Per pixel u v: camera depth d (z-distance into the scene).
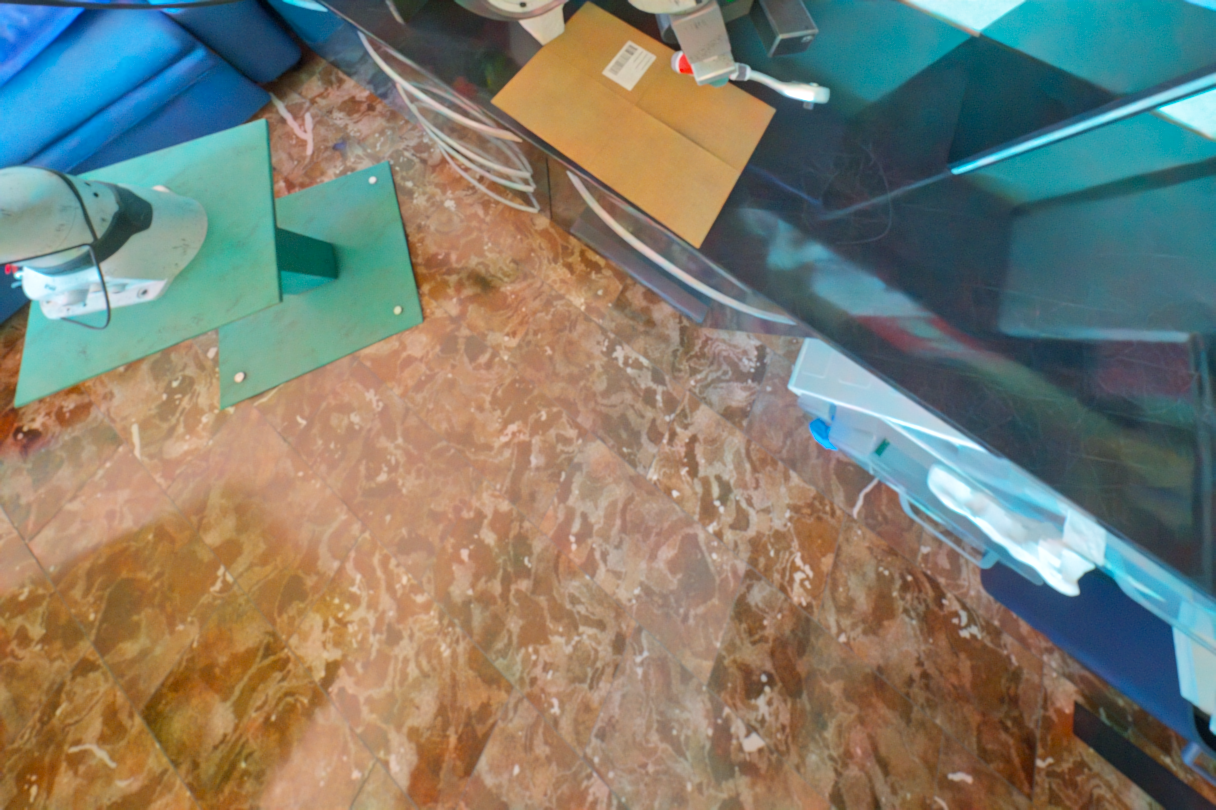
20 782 0.700
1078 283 0.496
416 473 0.906
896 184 0.547
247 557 0.836
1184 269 0.508
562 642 0.797
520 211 1.182
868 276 0.491
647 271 0.802
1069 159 0.573
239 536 0.850
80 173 0.937
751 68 0.627
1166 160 0.578
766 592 0.838
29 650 0.769
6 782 0.700
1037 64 0.511
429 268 1.103
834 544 0.876
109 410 0.938
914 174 0.555
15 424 0.921
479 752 0.732
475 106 0.585
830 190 0.540
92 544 0.837
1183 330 0.476
